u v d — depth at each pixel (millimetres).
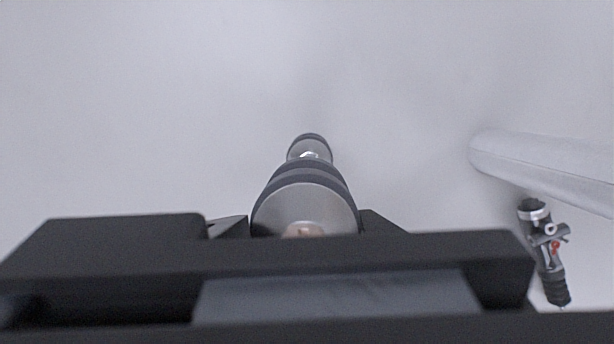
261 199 103
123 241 62
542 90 311
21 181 328
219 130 319
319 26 305
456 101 313
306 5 303
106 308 62
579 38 304
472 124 316
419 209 328
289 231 84
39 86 315
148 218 68
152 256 58
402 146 320
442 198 326
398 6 302
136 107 317
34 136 322
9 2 305
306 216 91
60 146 323
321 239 60
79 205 331
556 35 304
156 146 322
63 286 56
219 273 55
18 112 319
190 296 62
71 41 309
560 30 303
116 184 328
